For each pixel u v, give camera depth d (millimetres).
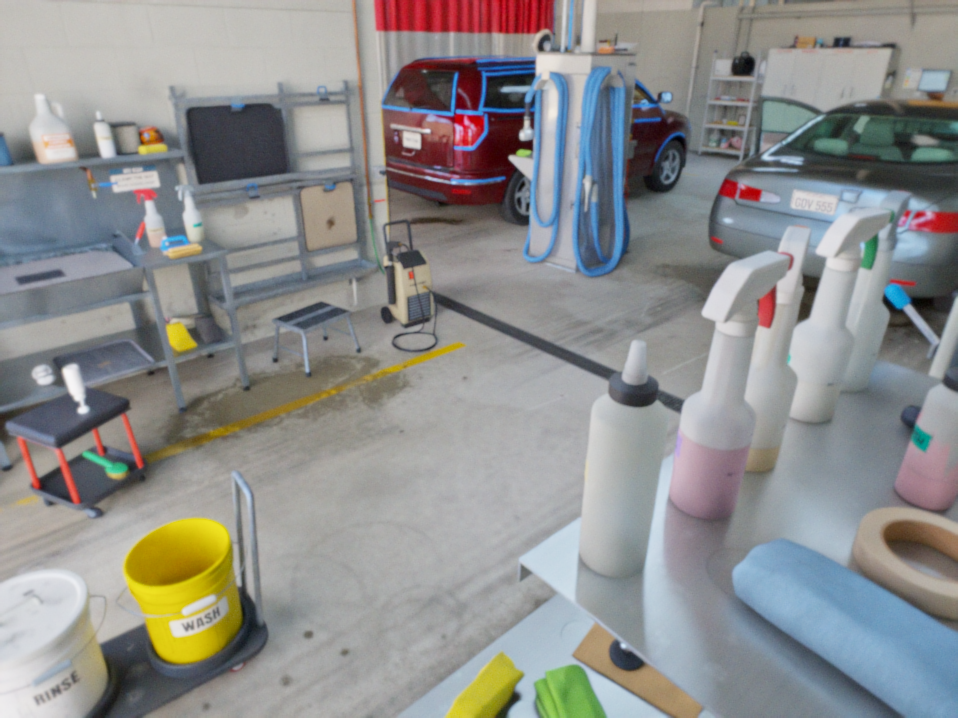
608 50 5133
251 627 2070
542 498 2817
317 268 4446
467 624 2201
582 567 573
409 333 4421
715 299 541
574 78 5031
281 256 4255
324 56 3992
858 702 455
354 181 4330
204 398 3616
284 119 3880
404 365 3995
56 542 2563
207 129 3589
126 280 3054
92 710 1778
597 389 3717
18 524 2659
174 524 1997
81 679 1719
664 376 3866
